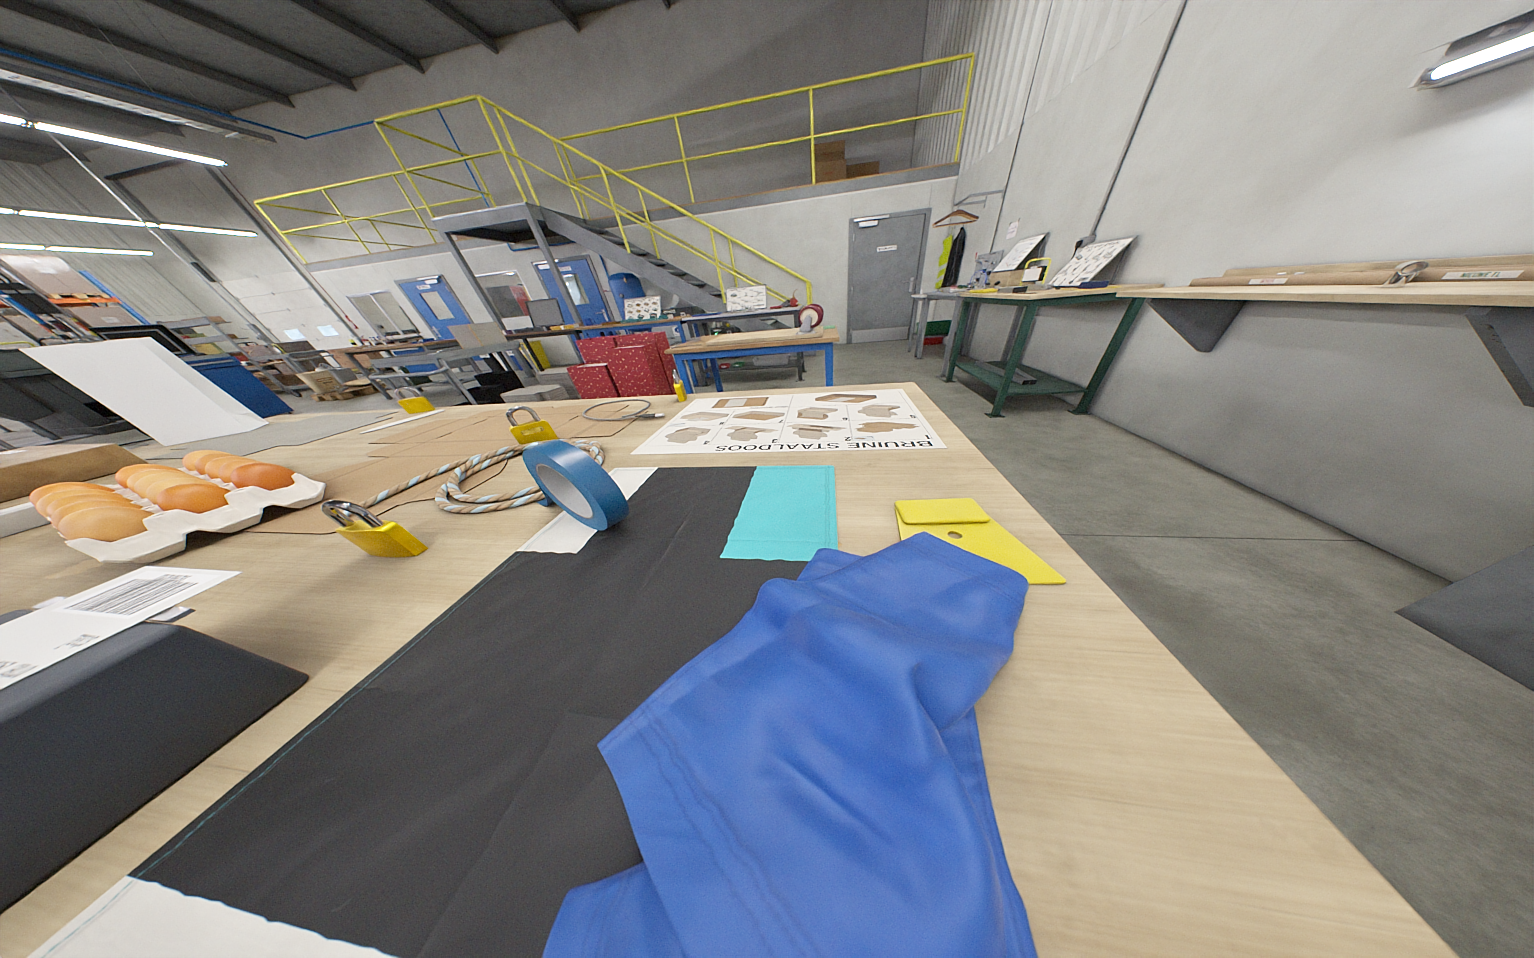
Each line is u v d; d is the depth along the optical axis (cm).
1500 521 88.2
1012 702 15.2
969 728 13.0
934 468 34.5
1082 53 229.5
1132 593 101.4
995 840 11.4
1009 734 14.1
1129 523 128.3
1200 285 142.1
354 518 35.9
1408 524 102.2
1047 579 20.7
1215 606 95.3
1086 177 225.8
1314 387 121.5
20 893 12.4
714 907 9.4
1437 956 9.0
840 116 647.9
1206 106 154.4
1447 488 95.7
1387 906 9.7
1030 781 12.8
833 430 46.2
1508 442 87.0
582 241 461.3
